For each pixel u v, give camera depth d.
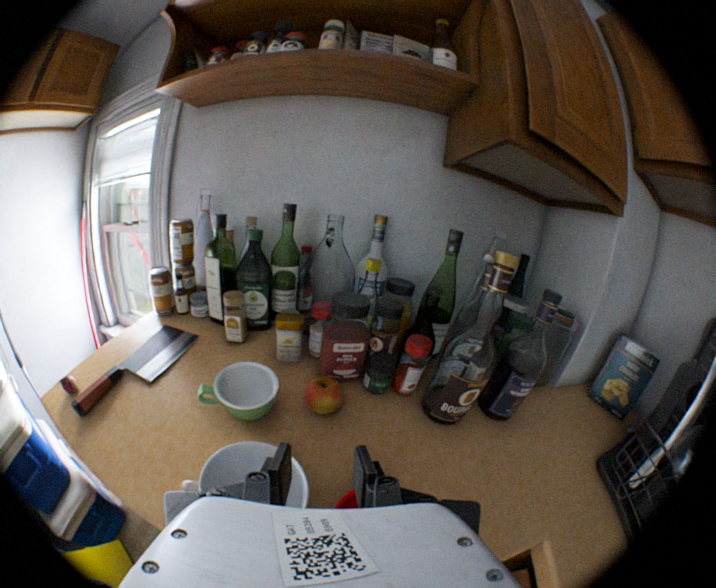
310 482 0.208
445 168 0.505
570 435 0.229
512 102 0.193
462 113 0.362
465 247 0.571
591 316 0.309
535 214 0.508
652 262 0.218
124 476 0.116
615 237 0.239
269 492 0.067
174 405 0.260
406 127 0.477
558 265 0.446
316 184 0.551
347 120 0.484
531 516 0.116
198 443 0.217
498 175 0.463
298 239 0.606
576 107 0.148
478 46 0.222
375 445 0.274
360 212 0.568
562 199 0.397
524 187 0.468
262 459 0.199
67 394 0.153
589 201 0.295
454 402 0.289
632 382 0.193
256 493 0.064
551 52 0.114
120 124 0.472
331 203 0.566
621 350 0.247
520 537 0.092
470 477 0.211
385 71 0.310
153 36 0.297
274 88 0.415
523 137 0.212
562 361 0.377
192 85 0.326
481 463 0.230
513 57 0.156
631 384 0.194
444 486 0.203
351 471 0.230
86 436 0.124
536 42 0.113
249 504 0.050
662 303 0.173
